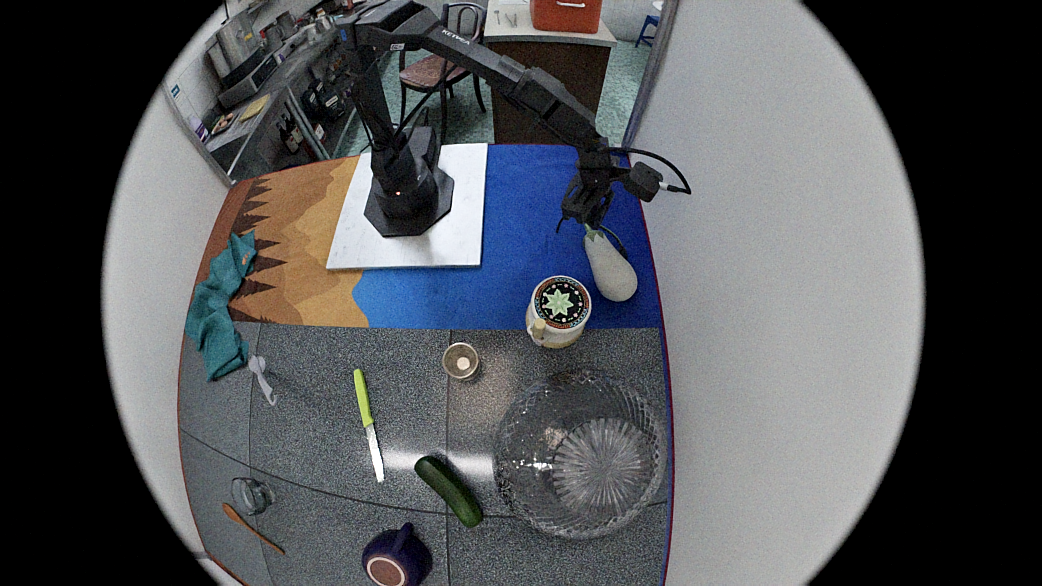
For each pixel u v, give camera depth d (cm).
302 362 56.1
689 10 32.1
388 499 47.2
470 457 50.5
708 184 41.1
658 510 45.9
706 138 39.5
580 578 41.5
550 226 66.9
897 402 7.7
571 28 100.1
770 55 19.8
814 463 17.8
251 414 51.4
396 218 65.0
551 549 44.1
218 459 46.2
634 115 63.2
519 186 70.8
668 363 56.1
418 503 47.2
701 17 29.9
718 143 36.7
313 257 65.0
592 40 101.1
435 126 202.8
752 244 32.2
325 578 38.8
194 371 53.8
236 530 39.3
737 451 32.2
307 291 61.9
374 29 25.6
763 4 15.0
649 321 59.2
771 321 28.9
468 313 60.1
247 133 93.6
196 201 60.4
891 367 9.8
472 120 204.2
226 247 67.2
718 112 34.8
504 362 56.5
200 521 36.4
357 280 62.7
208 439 47.7
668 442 50.8
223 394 52.4
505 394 54.5
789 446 22.6
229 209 72.5
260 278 63.3
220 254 63.8
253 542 39.1
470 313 60.1
